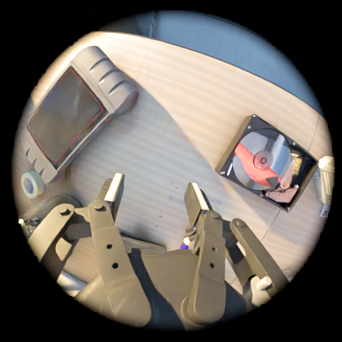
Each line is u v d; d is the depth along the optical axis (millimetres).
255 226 255
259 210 247
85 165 251
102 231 62
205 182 243
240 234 86
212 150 230
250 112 214
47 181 221
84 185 259
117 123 231
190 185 128
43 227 59
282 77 913
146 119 227
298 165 219
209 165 236
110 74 183
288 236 256
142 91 218
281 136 196
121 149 240
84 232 78
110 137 237
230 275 284
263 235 258
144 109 223
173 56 203
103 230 63
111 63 185
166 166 241
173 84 213
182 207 256
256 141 201
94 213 76
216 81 207
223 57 920
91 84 184
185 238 261
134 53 205
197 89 212
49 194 271
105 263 51
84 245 292
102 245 57
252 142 201
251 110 213
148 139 233
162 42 199
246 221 254
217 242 71
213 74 205
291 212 244
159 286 53
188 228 258
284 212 245
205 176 240
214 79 207
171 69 208
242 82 205
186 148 232
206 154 232
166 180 247
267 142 200
